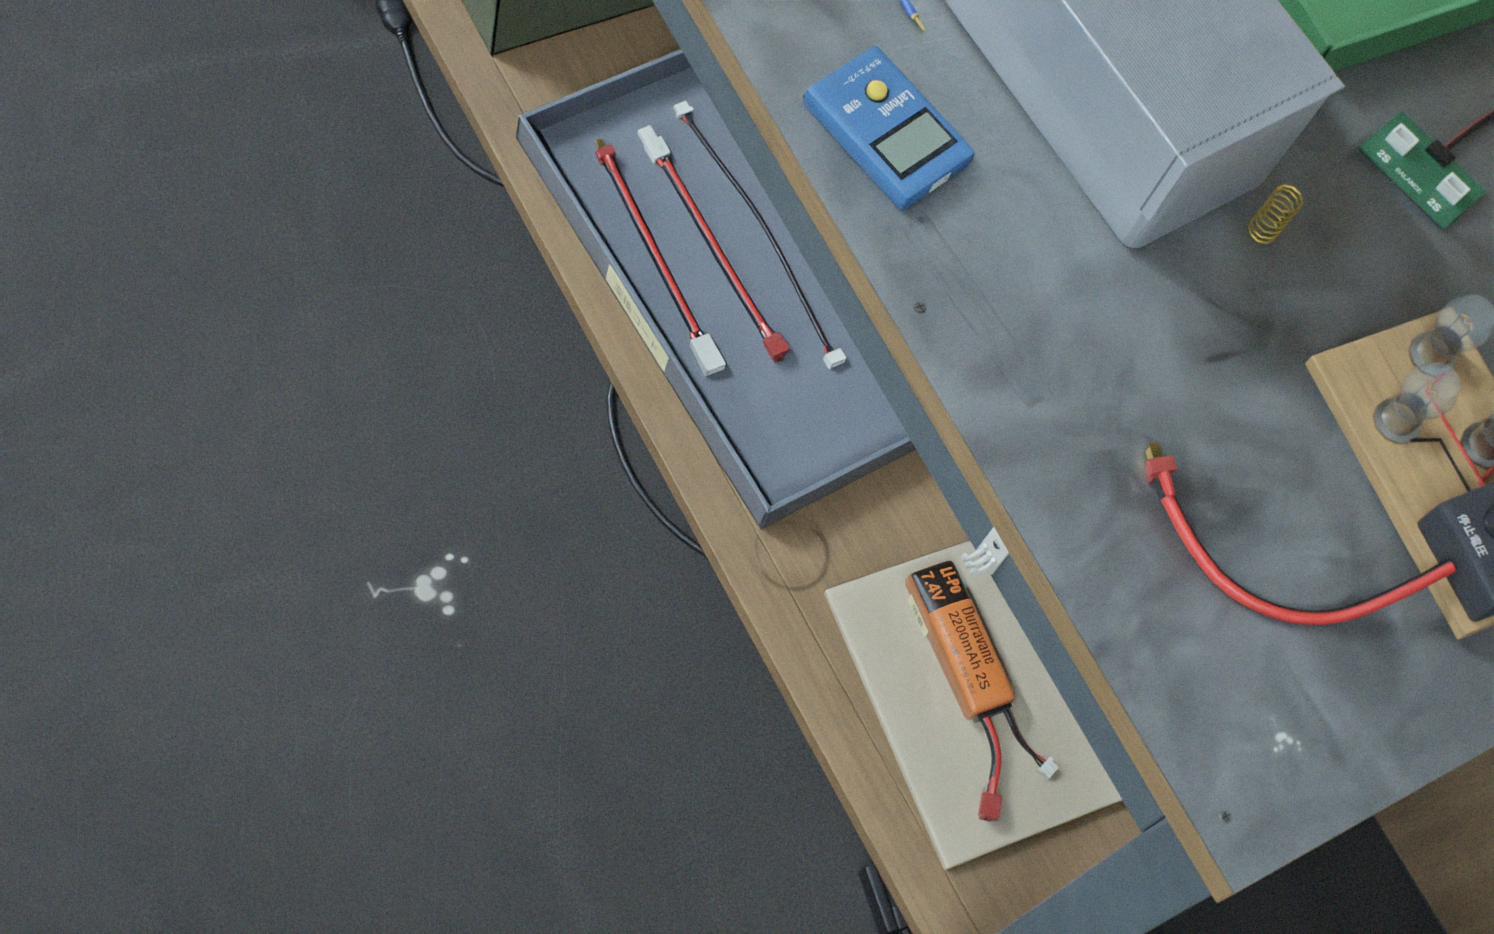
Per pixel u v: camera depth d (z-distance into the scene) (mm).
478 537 1716
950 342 1003
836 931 1642
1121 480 991
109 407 1701
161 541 1665
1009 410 995
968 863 1371
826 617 1421
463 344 1782
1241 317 1040
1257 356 1033
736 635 1724
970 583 1442
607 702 1681
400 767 1629
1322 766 952
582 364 1795
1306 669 970
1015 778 1392
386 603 1679
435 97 1872
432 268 1805
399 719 1644
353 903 1582
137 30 1843
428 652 1669
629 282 1490
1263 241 1059
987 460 982
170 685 1621
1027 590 996
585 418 1776
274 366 1742
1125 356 1019
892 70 1043
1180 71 979
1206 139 966
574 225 1496
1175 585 974
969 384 996
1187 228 1055
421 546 1703
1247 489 1002
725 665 1712
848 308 1053
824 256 1054
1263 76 987
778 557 1432
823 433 1471
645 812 1651
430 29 1547
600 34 1573
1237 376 1026
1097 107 997
